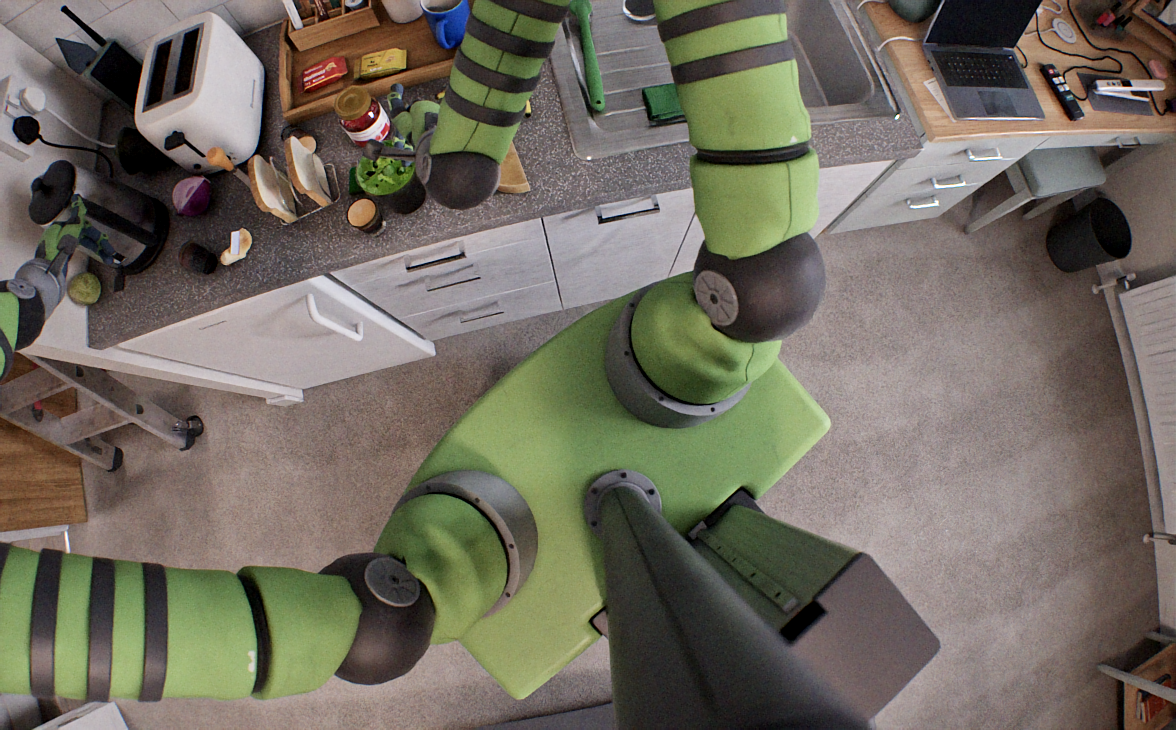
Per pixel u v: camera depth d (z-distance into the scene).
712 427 0.646
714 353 0.508
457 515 0.540
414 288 1.113
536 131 0.854
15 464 1.322
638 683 0.116
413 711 1.579
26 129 0.614
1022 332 1.759
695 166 0.413
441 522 0.514
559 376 0.650
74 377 1.153
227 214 0.833
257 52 0.874
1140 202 1.508
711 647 0.112
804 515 1.674
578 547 0.628
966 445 1.707
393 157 0.542
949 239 1.794
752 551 0.459
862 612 0.307
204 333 0.951
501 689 1.596
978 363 1.742
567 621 0.617
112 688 0.241
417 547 0.477
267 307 0.930
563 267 1.219
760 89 0.354
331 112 0.857
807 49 1.034
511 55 0.411
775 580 0.374
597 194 0.842
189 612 0.290
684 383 0.554
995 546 1.666
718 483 0.638
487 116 0.449
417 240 0.837
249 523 1.640
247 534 1.636
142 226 0.758
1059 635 1.625
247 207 0.834
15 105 0.597
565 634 0.615
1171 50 1.096
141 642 0.257
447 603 0.473
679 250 1.286
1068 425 1.721
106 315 0.809
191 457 1.661
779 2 0.332
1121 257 1.537
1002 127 1.043
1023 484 1.693
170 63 0.668
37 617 0.210
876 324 1.750
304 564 1.629
